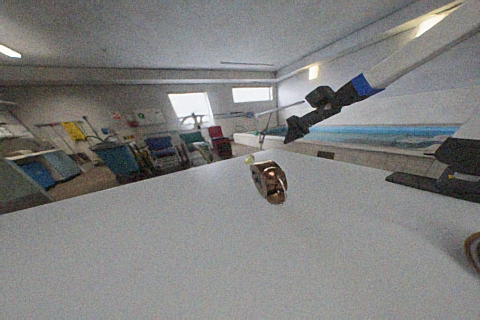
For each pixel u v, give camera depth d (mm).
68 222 330
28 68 2642
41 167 2547
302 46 3206
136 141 4199
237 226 255
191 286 170
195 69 3802
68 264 220
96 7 1601
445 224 210
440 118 2583
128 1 1575
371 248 188
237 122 5442
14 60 2413
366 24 2622
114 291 174
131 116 3918
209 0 1689
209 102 4702
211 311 145
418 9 2148
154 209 340
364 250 187
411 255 174
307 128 446
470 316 122
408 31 2523
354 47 3036
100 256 227
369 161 1726
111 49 2435
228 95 4894
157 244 237
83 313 156
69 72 2879
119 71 3194
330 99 371
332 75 3801
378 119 3332
